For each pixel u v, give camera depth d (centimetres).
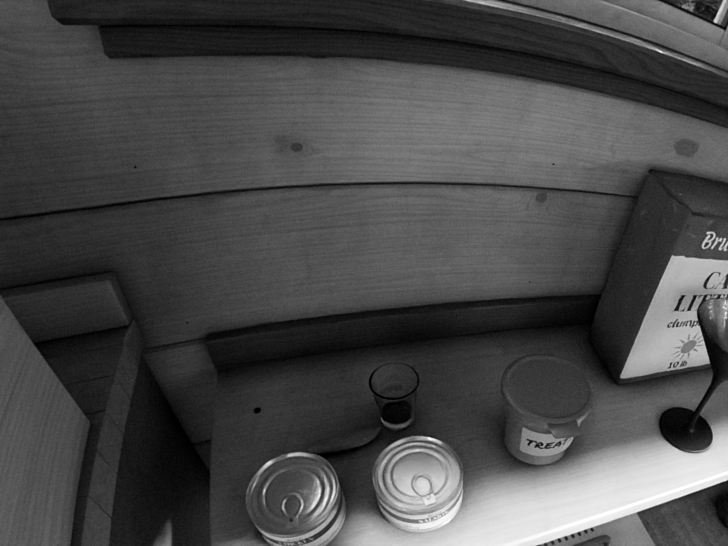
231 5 16.2
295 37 21.6
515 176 44.1
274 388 39.5
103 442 21.4
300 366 42.5
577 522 45.8
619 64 36.1
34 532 13.4
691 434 59.7
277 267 35.5
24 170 14.5
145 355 30.9
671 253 47.2
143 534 26.2
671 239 46.7
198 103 20.9
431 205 41.3
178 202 24.9
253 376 39.0
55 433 16.6
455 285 50.8
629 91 41.1
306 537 30.7
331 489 33.5
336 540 34.0
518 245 51.5
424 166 37.7
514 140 40.8
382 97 30.3
